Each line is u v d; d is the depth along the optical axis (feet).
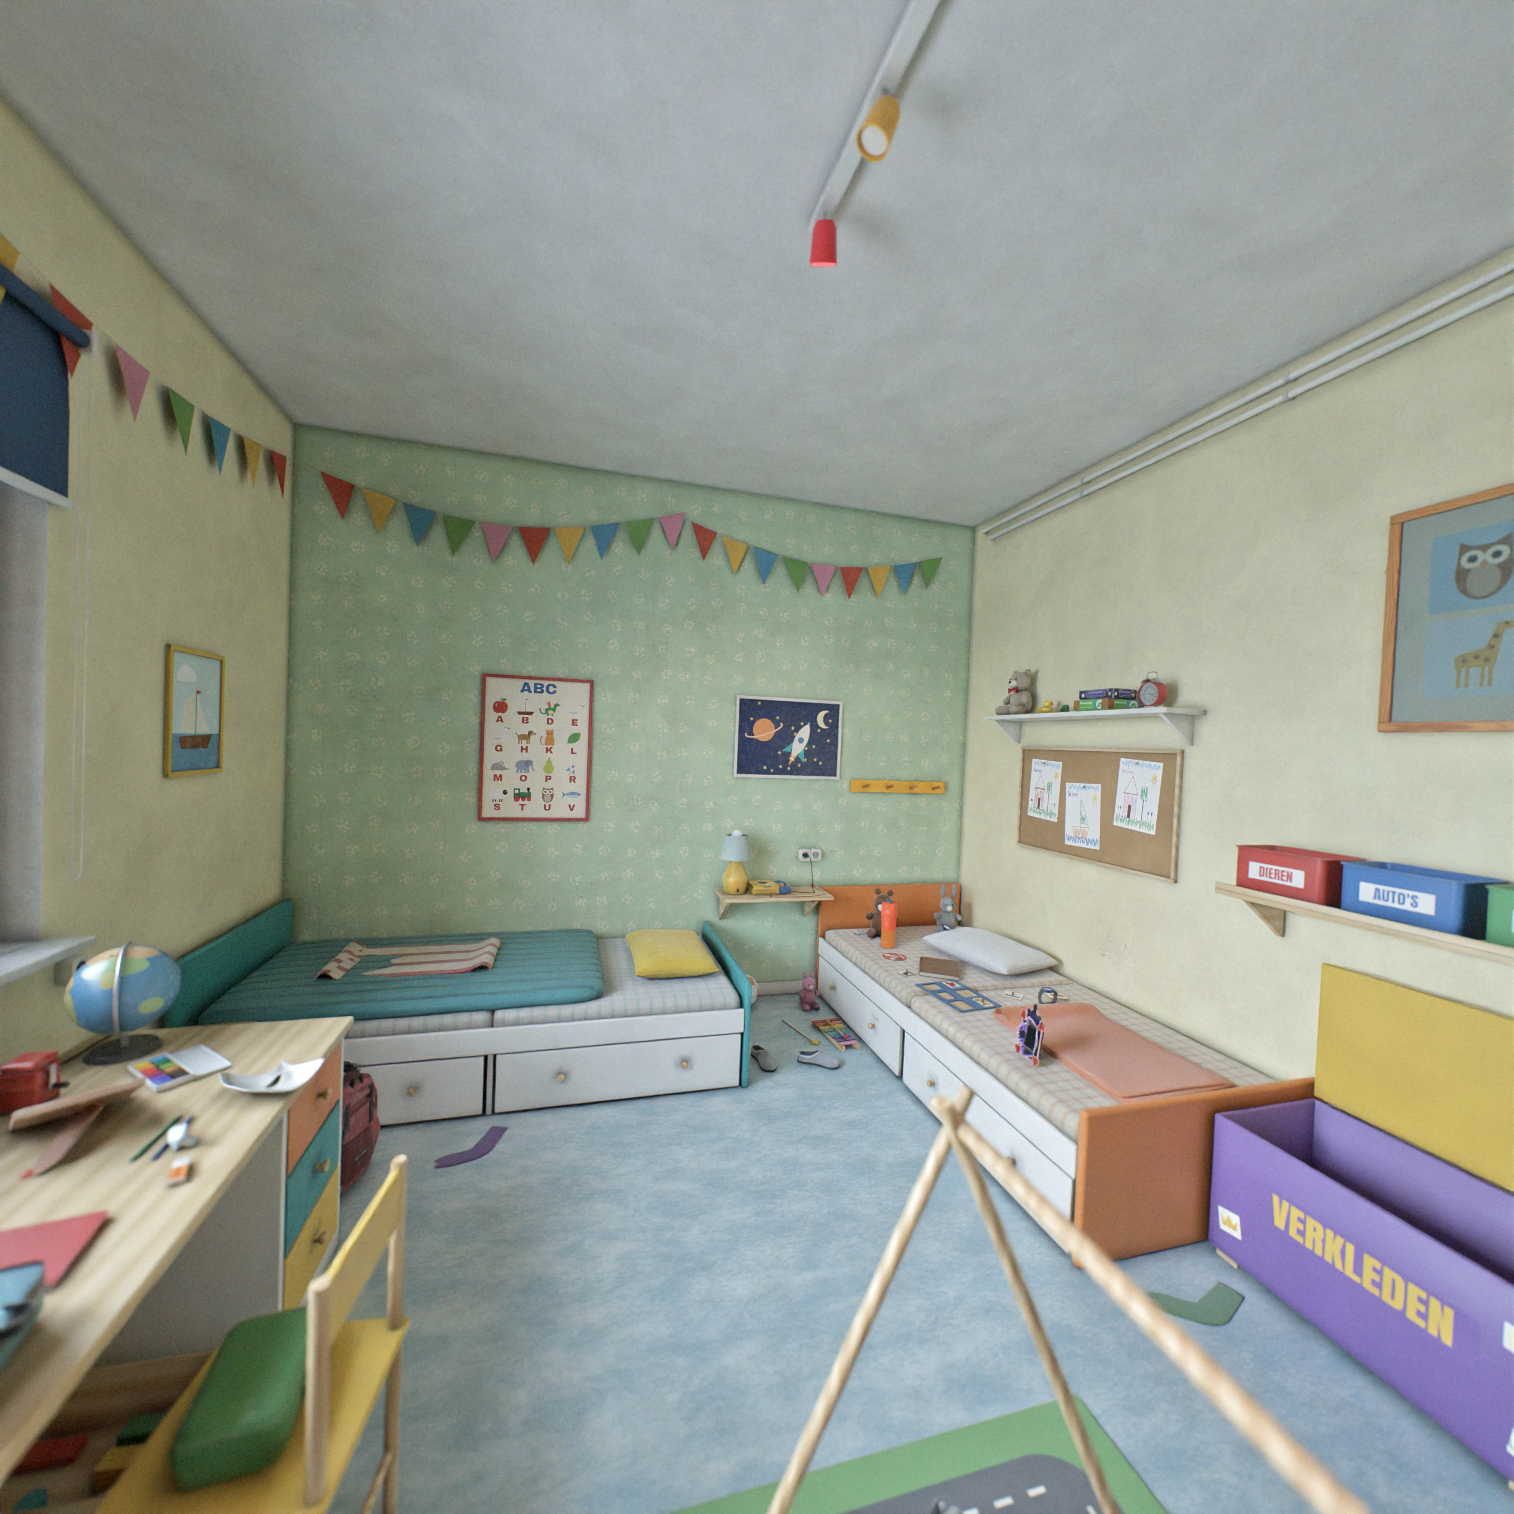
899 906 12.396
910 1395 4.596
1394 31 3.907
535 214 5.539
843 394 8.166
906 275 6.076
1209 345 6.918
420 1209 6.192
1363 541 6.436
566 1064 7.949
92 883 5.827
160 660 6.672
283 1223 4.589
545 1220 6.116
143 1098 4.377
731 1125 7.756
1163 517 8.657
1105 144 4.700
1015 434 9.009
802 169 5.004
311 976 8.065
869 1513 3.860
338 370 8.083
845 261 5.932
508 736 10.486
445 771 10.268
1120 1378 4.785
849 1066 9.310
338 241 5.938
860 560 12.122
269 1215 4.524
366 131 4.833
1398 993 5.828
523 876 10.644
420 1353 4.760
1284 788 7.073
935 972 9.633
